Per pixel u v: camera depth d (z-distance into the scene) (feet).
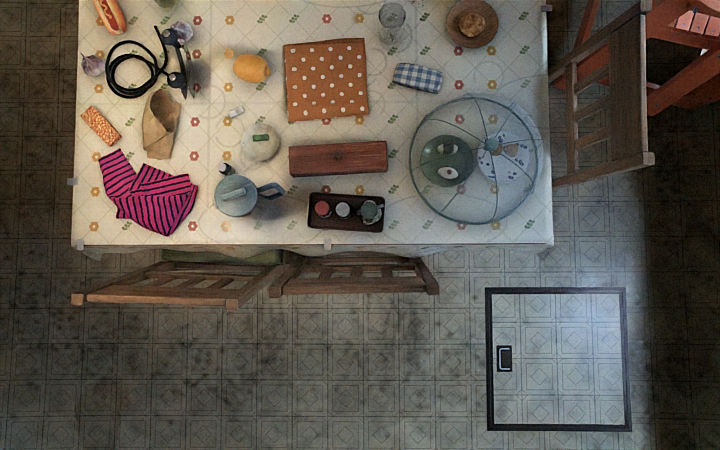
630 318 5.849
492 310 5.881
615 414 5.770
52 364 5.933
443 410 5.812
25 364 5.939
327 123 3.742
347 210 3.436
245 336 5.915
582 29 5.720
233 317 5.934
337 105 3.680
